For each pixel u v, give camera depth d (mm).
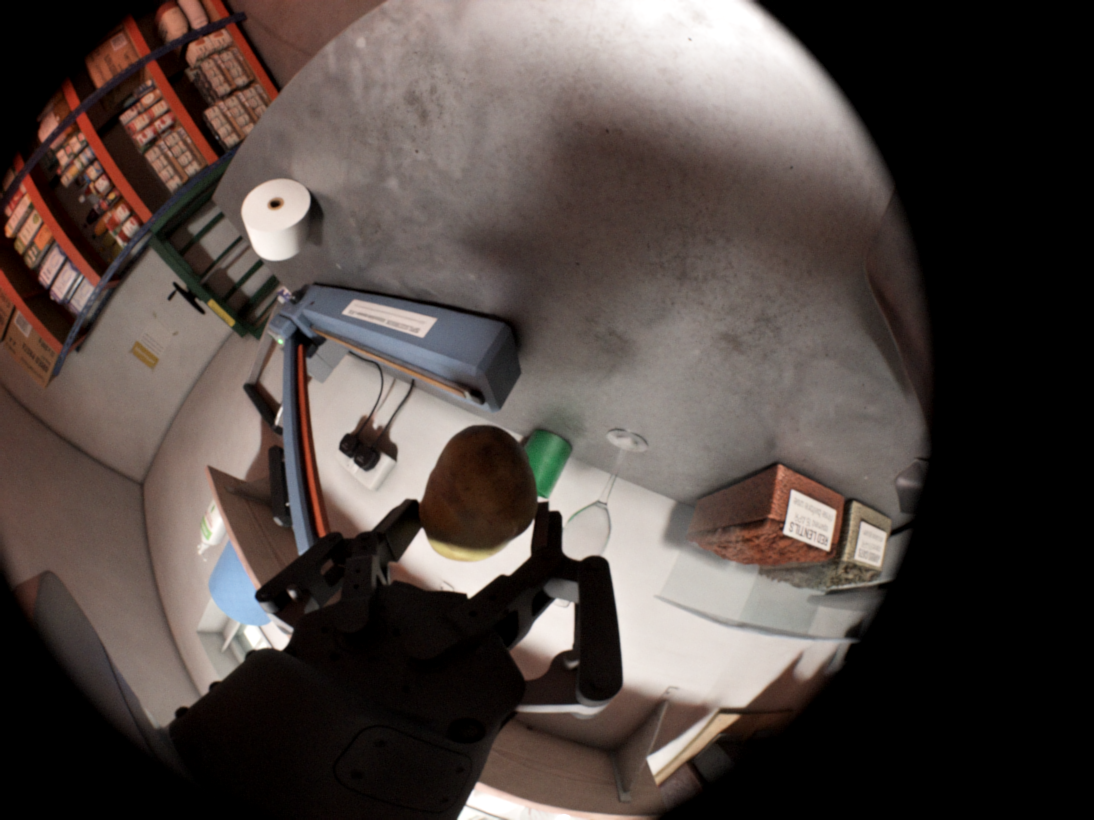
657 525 374
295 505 245
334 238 302
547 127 97
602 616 56
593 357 231
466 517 111
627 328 180
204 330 1373
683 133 59
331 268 381
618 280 153
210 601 532
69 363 566
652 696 173
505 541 116
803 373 83
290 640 58
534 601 87
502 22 51
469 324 261
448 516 122
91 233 490
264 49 518
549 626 345
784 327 82
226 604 341
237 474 795
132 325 935
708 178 67
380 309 324
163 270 1012
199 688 285
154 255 925
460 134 124
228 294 1391
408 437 658
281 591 81
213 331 1429
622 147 85
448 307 303
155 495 971
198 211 1050
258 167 232
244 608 354
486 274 225
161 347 1143
